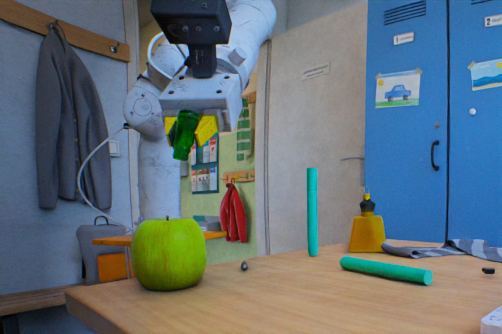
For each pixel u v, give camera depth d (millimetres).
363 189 2040
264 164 2480
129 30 1567
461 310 280
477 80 1279
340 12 1973
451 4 1280
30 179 1333
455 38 1295
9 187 1288
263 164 2475
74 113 1364
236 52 382
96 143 1465
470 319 258
